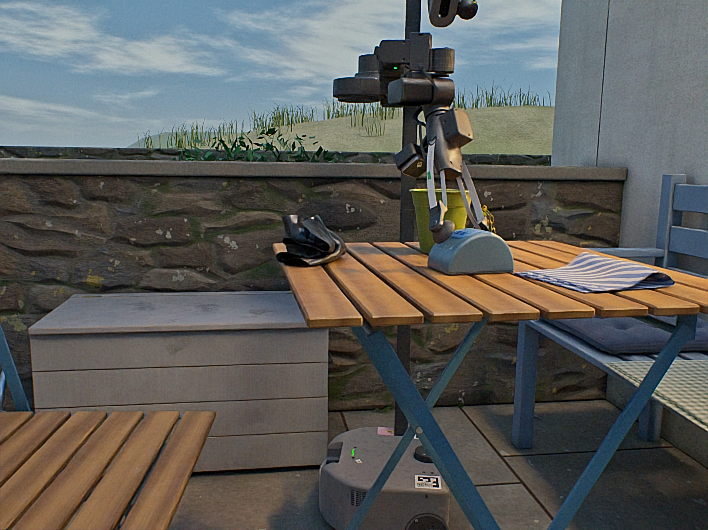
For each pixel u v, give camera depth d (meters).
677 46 2.009
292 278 0.854
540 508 1.656
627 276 0.818
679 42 1.999
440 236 0.919
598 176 2.265
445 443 0.774
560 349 2.378
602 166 2.451
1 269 2.037
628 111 2.276
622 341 1.519
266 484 1.759
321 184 2.144
